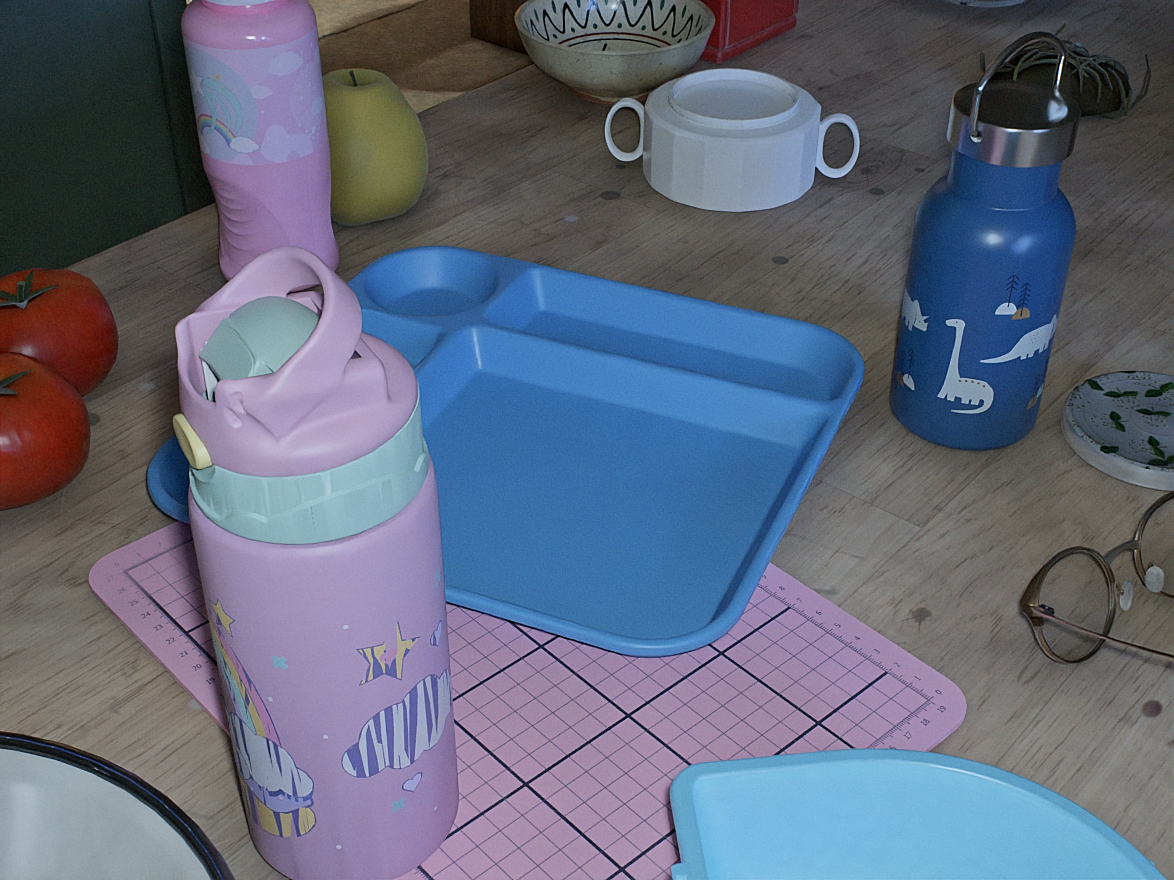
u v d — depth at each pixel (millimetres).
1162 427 709
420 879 506
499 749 553
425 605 454
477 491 675
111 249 866
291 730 457
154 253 862
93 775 459
